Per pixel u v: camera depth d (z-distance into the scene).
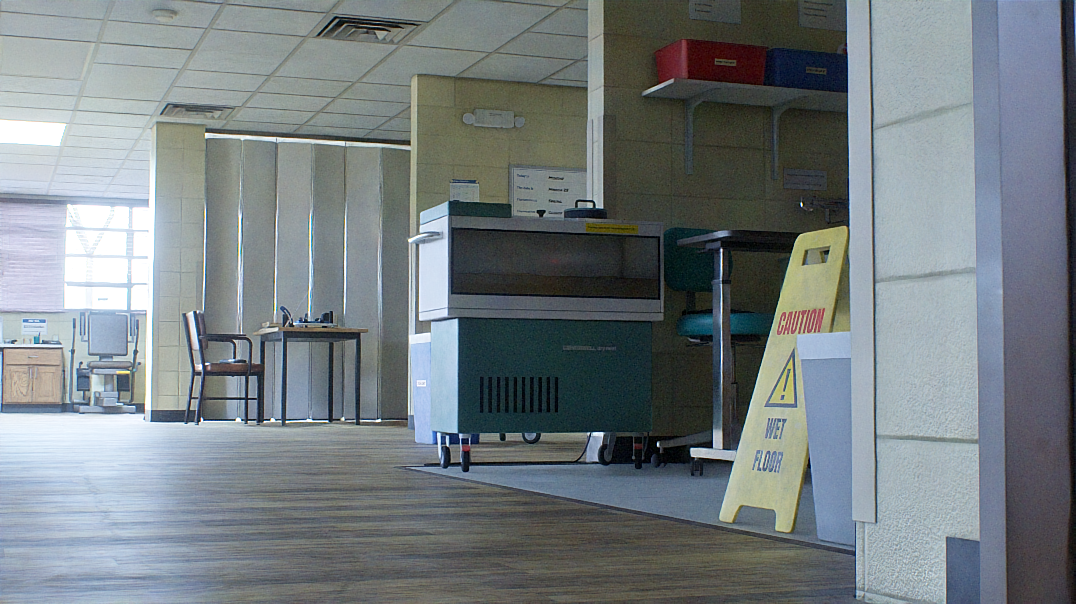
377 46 9.407
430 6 8.412
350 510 3.367
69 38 9.174
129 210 17.050
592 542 2.679
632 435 5.565
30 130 12.459
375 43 9.300
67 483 4.256
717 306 4.604
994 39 1.691
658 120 5.674
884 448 1.901
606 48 5.613
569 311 5.070
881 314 1.915
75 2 8.311
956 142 1.774
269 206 12.509
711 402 5.689
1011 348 1.668
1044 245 1.692
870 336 1.931
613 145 5.597
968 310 1.745
